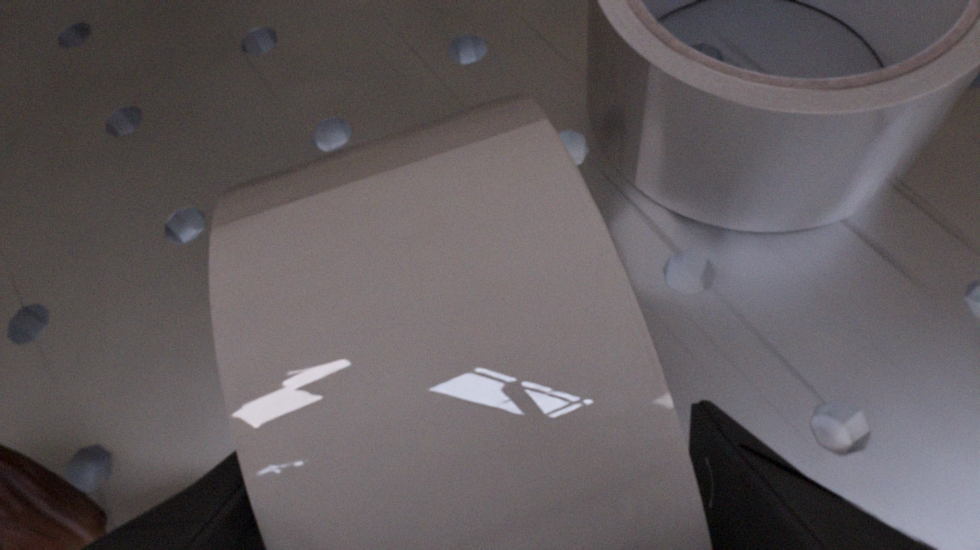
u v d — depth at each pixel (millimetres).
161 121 227
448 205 89
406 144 102
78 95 236
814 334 171
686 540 83
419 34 229
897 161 165
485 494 79
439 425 79
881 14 196
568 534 81
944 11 168
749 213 177
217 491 79
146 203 213
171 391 185
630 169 190
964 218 179
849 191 169
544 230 85
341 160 104
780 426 163
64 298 202
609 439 79
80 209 215
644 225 189
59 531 128
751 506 83
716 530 94
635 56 155
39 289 204
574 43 220
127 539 70
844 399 163
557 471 79
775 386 167
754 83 146
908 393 162
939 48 145
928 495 152
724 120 151
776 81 146
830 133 147
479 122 101
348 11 238
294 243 90
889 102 140
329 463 79
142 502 173
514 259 83
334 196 94
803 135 148
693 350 173
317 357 81
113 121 232
